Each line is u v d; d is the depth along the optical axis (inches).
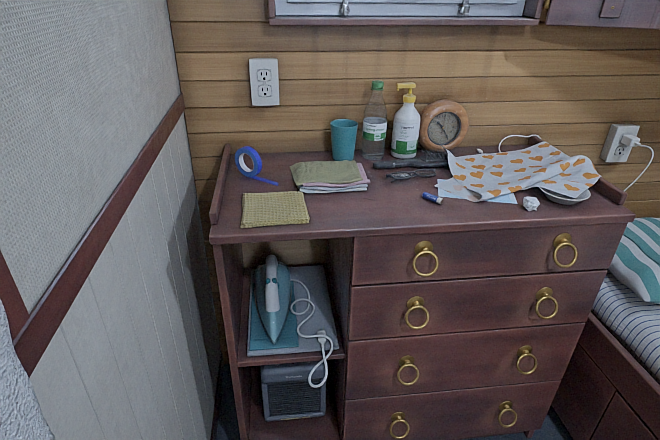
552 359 46.56
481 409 49.60
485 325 42.68
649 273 45.03
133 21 30.26
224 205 37.76
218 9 41.13
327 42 43.75
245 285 52.75
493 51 46.19
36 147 17.18
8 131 15.43
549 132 51.78
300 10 41.67
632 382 42.80
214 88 44.72
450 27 44.41
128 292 26.69
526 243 38.05
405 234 36.05
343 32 43.45
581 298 42.35
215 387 57.35
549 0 41.23
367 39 44.06
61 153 19.17
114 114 25.78
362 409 47.06
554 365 47.12
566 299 42.18
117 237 25.33
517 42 45.97
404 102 45.37
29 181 16.58
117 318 24.71
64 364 18.55
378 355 43.05
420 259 37.56
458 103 47.19
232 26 42.00
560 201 38.17
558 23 41.91
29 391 9.77
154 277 32.27
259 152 48.78
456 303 40.72
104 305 23.00
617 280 49.80
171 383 35.57
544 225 36.69
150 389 30.04
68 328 19.05
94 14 23.55
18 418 9.28
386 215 36.57
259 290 47.27
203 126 46.56
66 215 19.34
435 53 45.55
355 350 42.31
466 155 48.66
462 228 35.84
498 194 39.05
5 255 14.91
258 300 47.05
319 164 44.19
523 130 51.24
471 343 43.77
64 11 20.10
